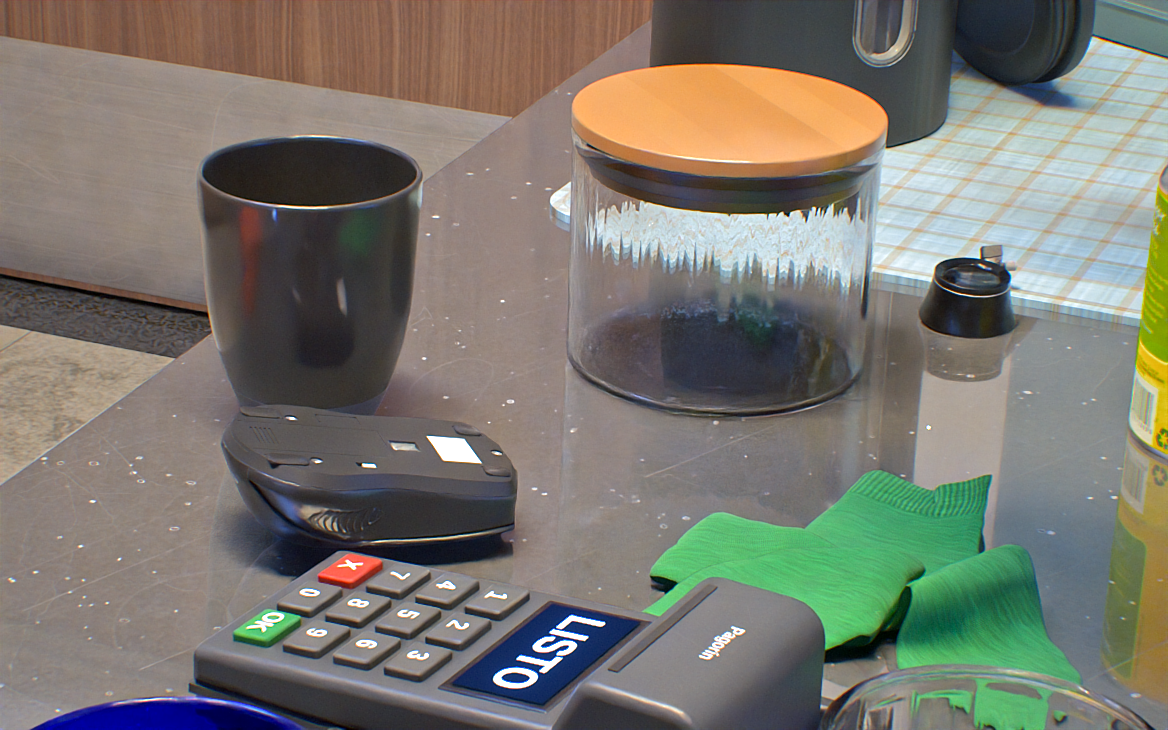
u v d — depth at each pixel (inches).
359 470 37.84
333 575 34.58
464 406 43.46
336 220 39.97
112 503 39.99
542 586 38.09
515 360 45.18
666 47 55.53
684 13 54.75
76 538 38.96
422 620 33.33
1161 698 35.90
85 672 35.59
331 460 37.97
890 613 36.97
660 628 31.60
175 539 39.02
